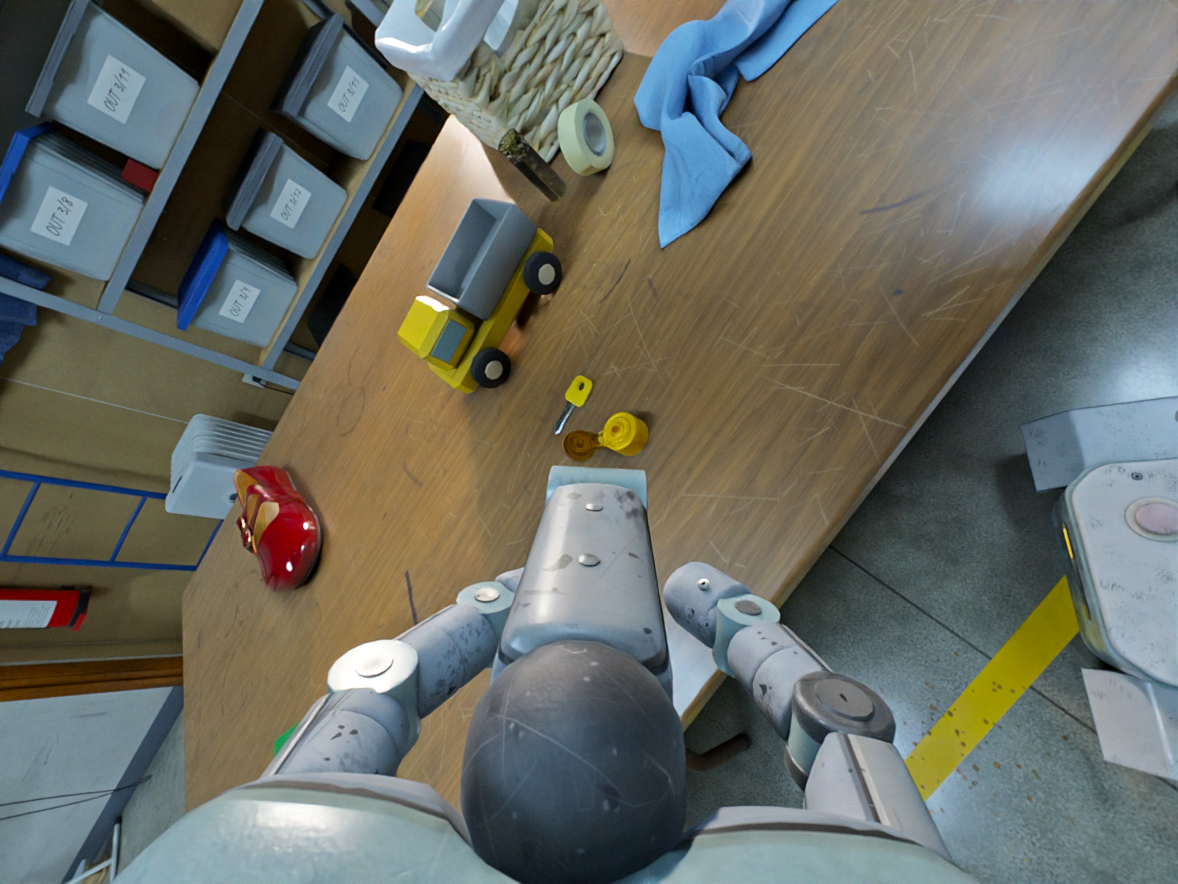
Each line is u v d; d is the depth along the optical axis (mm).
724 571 261
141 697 2471
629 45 468
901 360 238
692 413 303
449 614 99
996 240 227
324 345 752
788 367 273
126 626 2248
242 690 579
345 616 485
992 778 692
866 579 857
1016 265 220
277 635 565
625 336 358
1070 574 614
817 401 257
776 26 351
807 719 76
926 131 263
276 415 2174
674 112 340
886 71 289
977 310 224
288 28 1591
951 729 732
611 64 466
